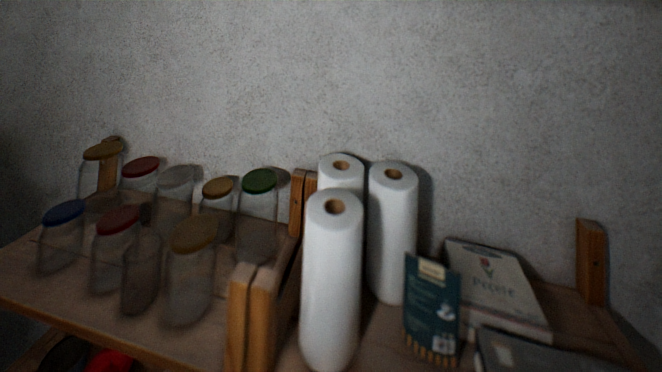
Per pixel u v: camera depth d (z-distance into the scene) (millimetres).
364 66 699
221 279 558
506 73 631
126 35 856
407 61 678
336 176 568
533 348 418
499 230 617
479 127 637
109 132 849
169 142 803
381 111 684
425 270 467
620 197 575
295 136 726
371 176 575
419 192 656
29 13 944
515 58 629
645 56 579
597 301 542
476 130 638
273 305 413
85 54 885
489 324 463
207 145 778
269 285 409
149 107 824
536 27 624
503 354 409
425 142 659
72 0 908
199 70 796
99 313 487
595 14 602
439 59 663
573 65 605
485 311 467
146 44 838
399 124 674
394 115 677
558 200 597
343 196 507
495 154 627
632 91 580
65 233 648
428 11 674
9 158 927
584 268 555
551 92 611
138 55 842
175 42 818
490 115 633
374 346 458
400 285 525
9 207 915
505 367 394
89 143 862
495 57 638
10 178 921
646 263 560
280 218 722
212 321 483
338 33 717
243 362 404
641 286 559
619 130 581
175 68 813
